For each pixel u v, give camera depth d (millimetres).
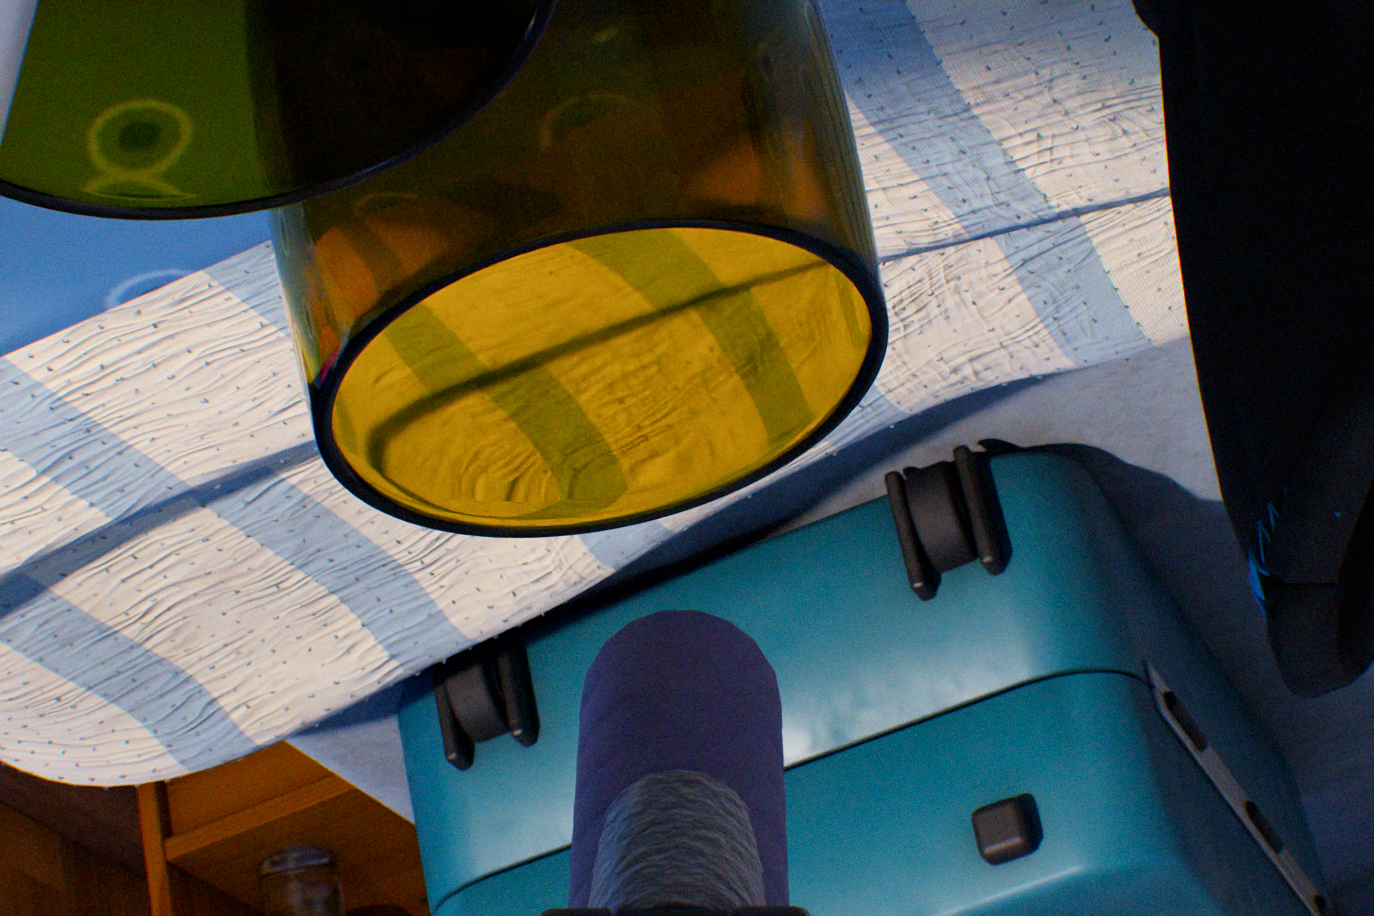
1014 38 1170
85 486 1300
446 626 1509
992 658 1573
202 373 1249
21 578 1412
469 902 1627
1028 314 1391
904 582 1603
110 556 1416
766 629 1621
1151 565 1735
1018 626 1574
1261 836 1763
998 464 1610
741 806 220
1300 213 336
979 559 1593
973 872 1537
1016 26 1164
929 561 1603
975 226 1267
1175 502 1715
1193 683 1735
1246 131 347
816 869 1566
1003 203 1257
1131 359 1594
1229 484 338
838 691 1595
